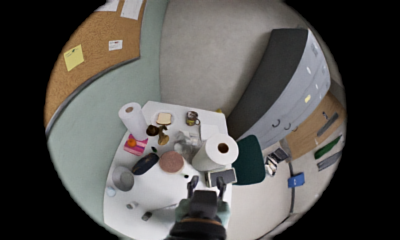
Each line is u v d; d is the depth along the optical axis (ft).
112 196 0.439
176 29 1.432
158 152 1.440
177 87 3.069
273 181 2.681
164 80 2.853
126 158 1.156
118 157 1.101
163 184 1.032
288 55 0.754
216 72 2.490
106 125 0.934
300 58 0.469
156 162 1.180
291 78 0.881
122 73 1.047
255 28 1.019
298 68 0.639
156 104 2.351
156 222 0.401
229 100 3.306
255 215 1.189
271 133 2.430
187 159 1.461
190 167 1.358
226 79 2.634
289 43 0.541
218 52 1.959
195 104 3.654
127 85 1.313
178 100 3.558
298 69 0.656
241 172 1.702
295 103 1.265
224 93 3.084
